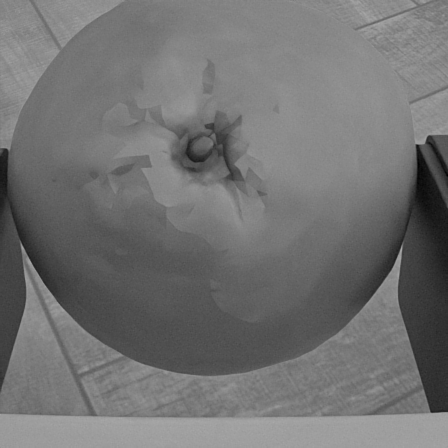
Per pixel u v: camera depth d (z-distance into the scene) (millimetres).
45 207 109
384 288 266
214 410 239
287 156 100
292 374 246
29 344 260
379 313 259
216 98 103
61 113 109
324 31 112
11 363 255
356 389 240
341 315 110
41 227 111
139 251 102
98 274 107
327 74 106
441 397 106
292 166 100
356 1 385
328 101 104
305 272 103
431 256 114
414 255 124
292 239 101
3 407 243
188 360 110
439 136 122
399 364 245
